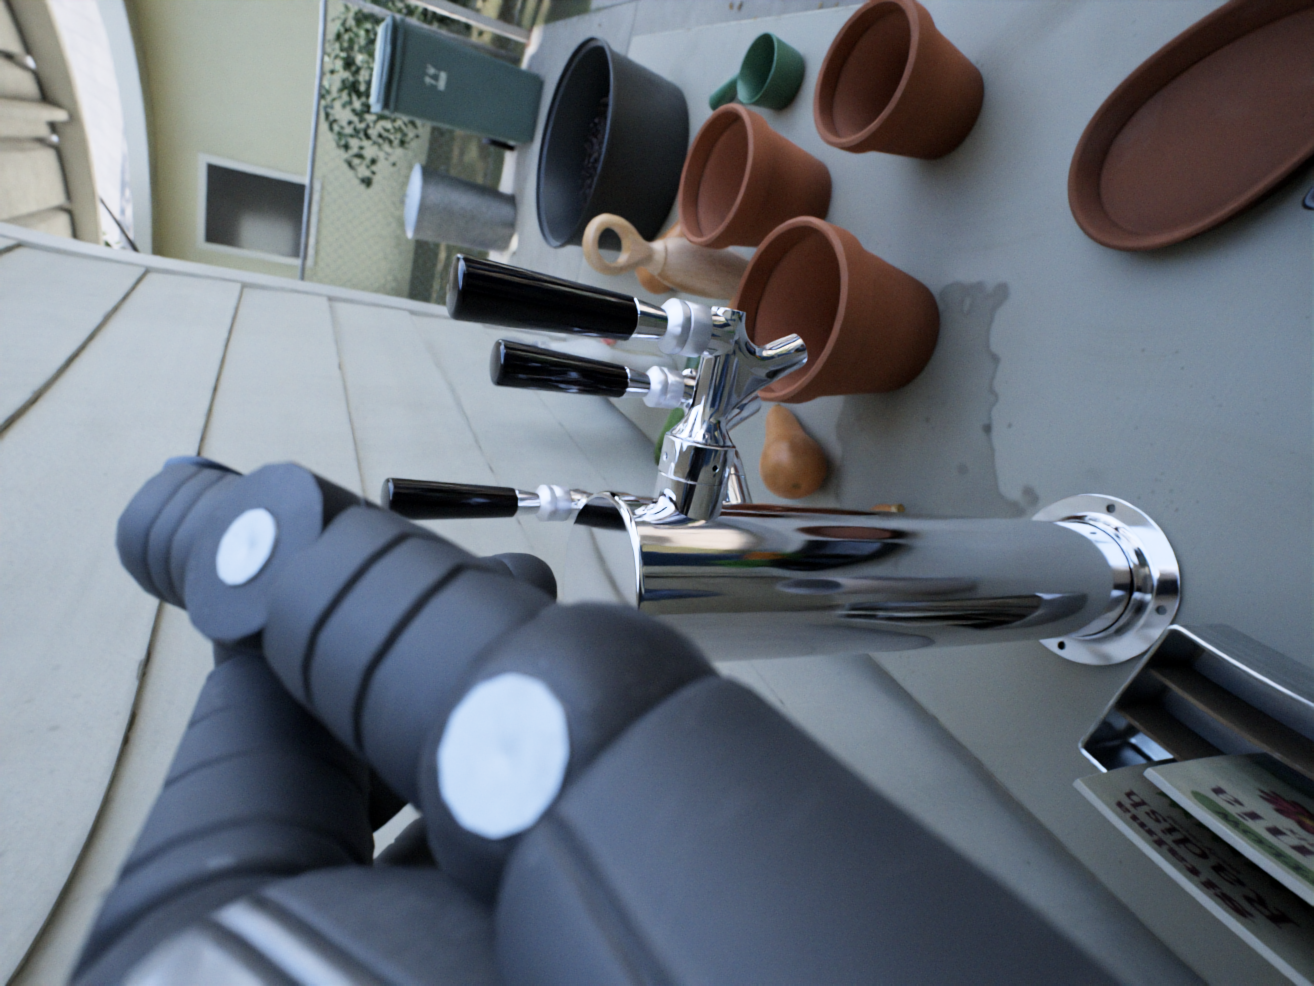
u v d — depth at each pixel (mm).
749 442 831
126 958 59
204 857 67
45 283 1040
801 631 314
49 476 606
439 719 64
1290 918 331
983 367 562
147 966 55
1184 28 458
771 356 299
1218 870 340
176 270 1265
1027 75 538
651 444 1106
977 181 574
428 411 979
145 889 66
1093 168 477
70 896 329
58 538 534
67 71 3722
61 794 359
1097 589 417
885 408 650
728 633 295
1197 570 421
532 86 4102
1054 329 510
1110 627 449
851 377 574
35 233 1222
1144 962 449
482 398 1101
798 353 304
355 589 76
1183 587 427
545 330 256
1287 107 408
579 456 974
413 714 66
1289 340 396
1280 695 388
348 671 72
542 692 59
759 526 310
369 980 50
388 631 71
